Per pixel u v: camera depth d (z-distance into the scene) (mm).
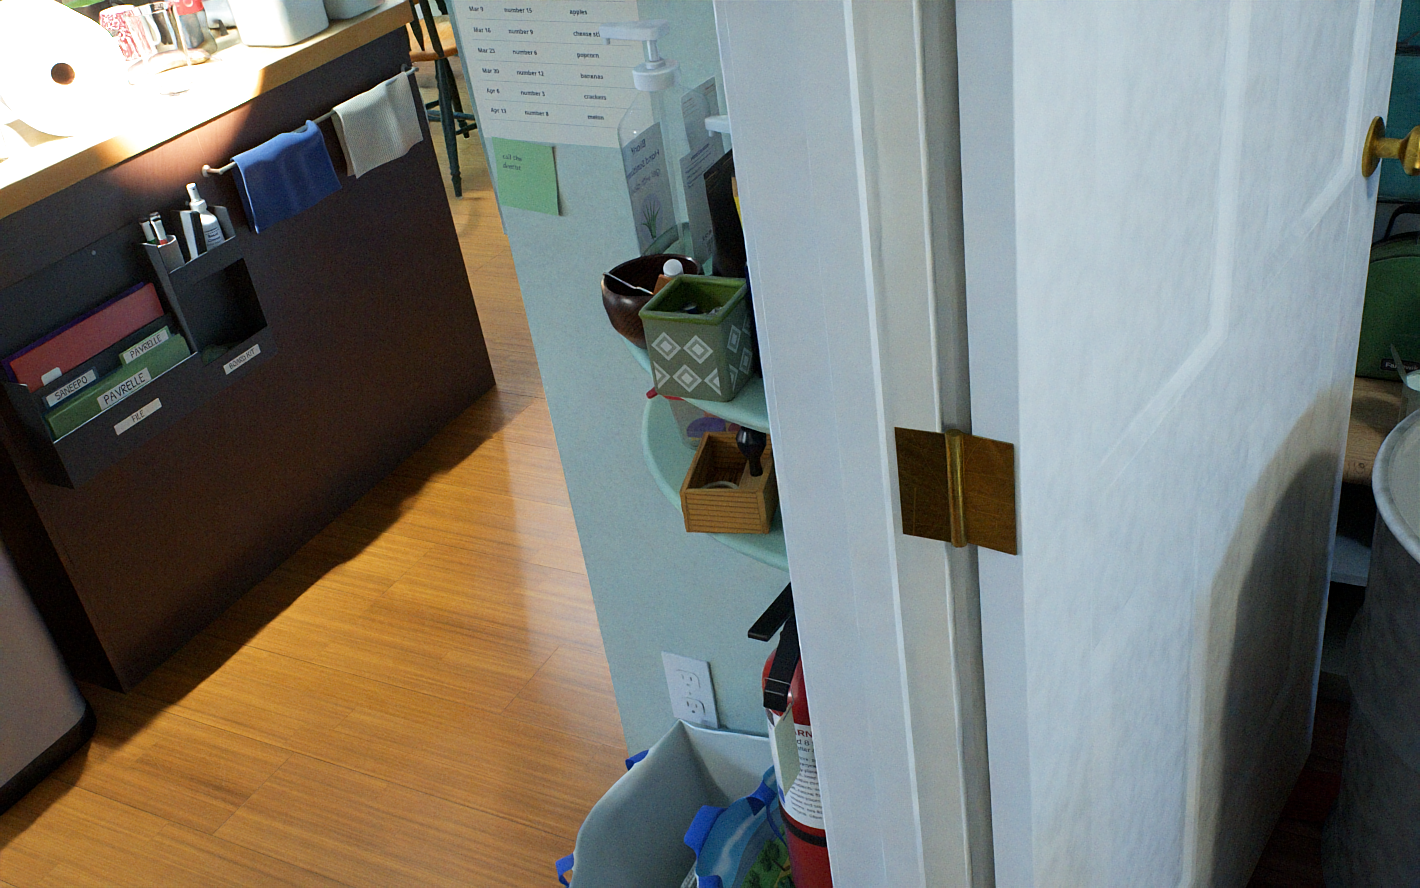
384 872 2107
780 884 1717
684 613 1749
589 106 1399
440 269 3166
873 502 970
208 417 2644
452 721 2372
